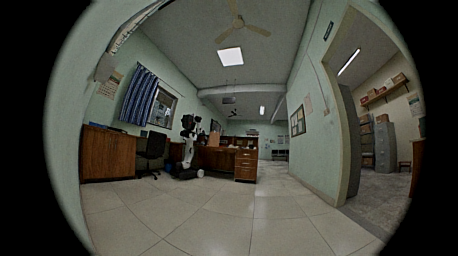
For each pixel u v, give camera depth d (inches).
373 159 46.03
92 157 17.53
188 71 109.87
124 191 25.60
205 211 33.39
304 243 13.13
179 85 109.70
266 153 276.62
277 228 22.94
